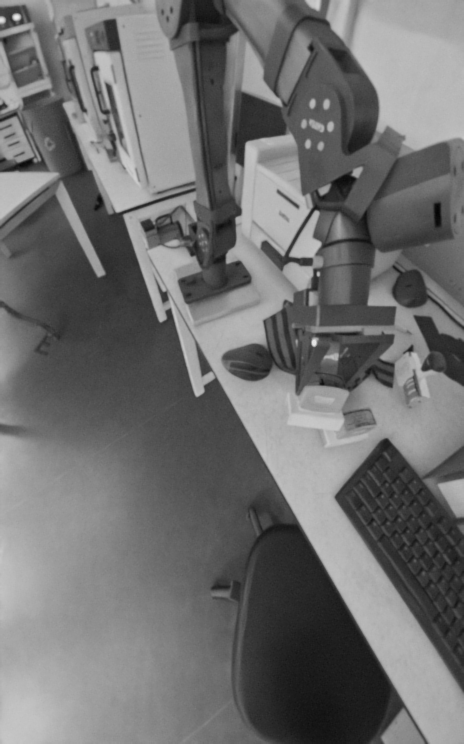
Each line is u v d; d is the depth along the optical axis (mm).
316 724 389
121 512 1071
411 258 571
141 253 1175
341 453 361
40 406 1302
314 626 475
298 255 474
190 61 221
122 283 1823
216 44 218
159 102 786
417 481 319
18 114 2798
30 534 994
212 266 450
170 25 197
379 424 387
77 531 1019
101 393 1360
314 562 536
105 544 1004
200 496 1124
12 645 780
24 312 1651
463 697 209
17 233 2182
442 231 138
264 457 355
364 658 445
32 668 753
